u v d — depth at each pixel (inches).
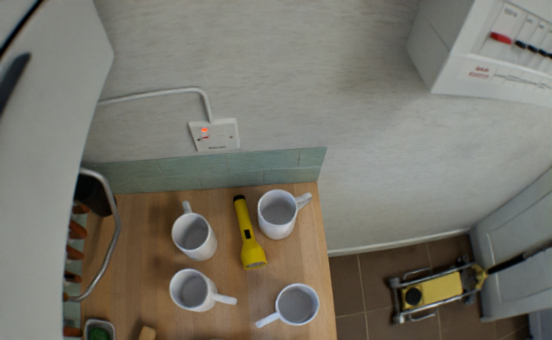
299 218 27.91
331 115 20.80
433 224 50.75
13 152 5.97
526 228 39.80
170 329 23.00
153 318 23.38
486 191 38.46
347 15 13.38
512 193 41.72
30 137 6.79
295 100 19.20
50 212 7.71
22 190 6.35
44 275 6.84
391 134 23.31
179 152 23.49
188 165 25.04
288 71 16.87
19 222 6.07
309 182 29.63
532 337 45.20
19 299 5.39
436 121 21.84
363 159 26.70
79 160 9.82
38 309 6.12
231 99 18.66
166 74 16.12
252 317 23.72
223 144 22.42
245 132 21.92
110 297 24.02
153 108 18.57
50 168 7.88
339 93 18.78
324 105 19.80
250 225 26.47
